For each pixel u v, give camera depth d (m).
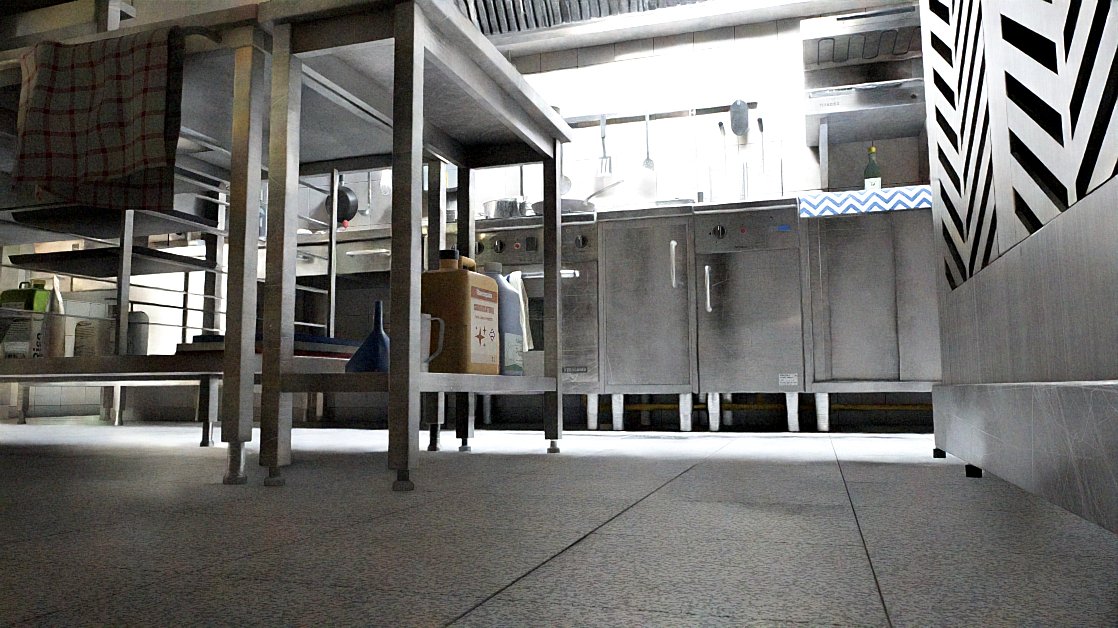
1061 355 0.261
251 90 1.511
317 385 1.398
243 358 1.461
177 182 1.863
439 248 2.259
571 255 3.314
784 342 3.018
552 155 2.175
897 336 2.920
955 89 0.422
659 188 3.947
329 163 2.418
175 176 1.797
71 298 4.499
